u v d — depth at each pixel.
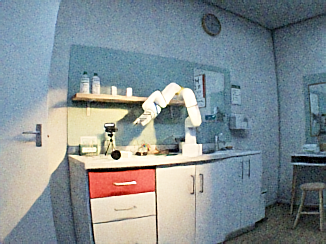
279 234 2.114
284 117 3.268
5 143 1.387
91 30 1.966
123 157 1.669
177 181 1.694
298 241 1.872
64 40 1.833
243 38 3.032
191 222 1.736
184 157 1.716
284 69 3.273
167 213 1.631
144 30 2.250
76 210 1.628
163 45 2.356
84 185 1.386
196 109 1.772
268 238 2.062
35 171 1.485
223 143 2.427
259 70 3.159
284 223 2.390
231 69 2.851
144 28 2.252
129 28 2.166
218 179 1.903
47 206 1.500
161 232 1.593
